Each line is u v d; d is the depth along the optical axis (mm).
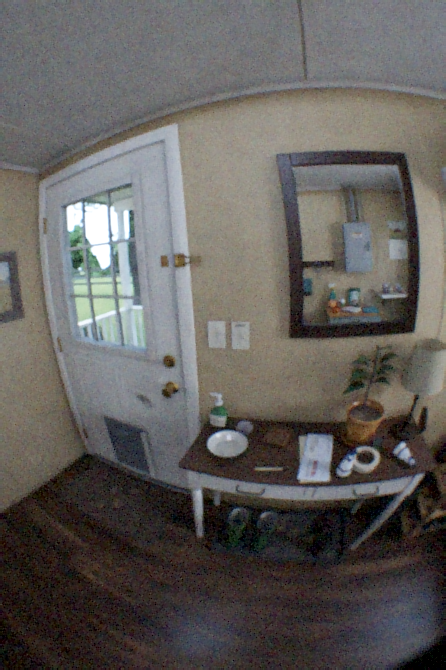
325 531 519
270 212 793
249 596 301
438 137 411
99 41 435
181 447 1096
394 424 552
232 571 484
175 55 551
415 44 198
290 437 726
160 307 1034
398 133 509
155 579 460
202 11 349
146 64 587
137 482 1233
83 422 1458
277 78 649
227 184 846
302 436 710
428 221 515
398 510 367
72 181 1194
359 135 592
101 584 384
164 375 1072
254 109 749
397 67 350
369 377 673
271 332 841
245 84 717
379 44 291
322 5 238
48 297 1375
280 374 838
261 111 740
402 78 390
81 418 1458
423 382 431
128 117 947
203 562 570
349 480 420
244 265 859
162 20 383
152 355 1070
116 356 1189
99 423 1366
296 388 813
